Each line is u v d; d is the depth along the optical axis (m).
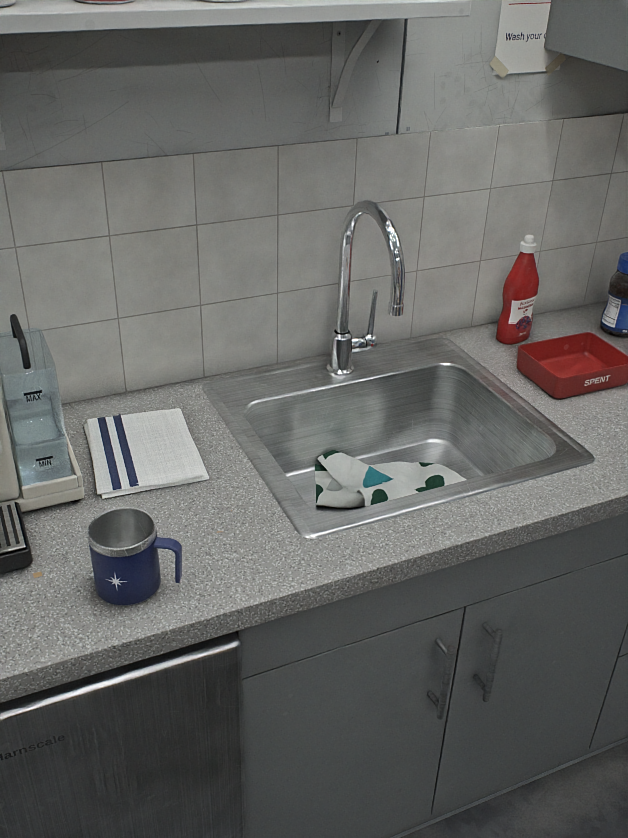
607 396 1.616
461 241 1.726
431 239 1.693
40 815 1.173
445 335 1.814
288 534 1.257
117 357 1.542
